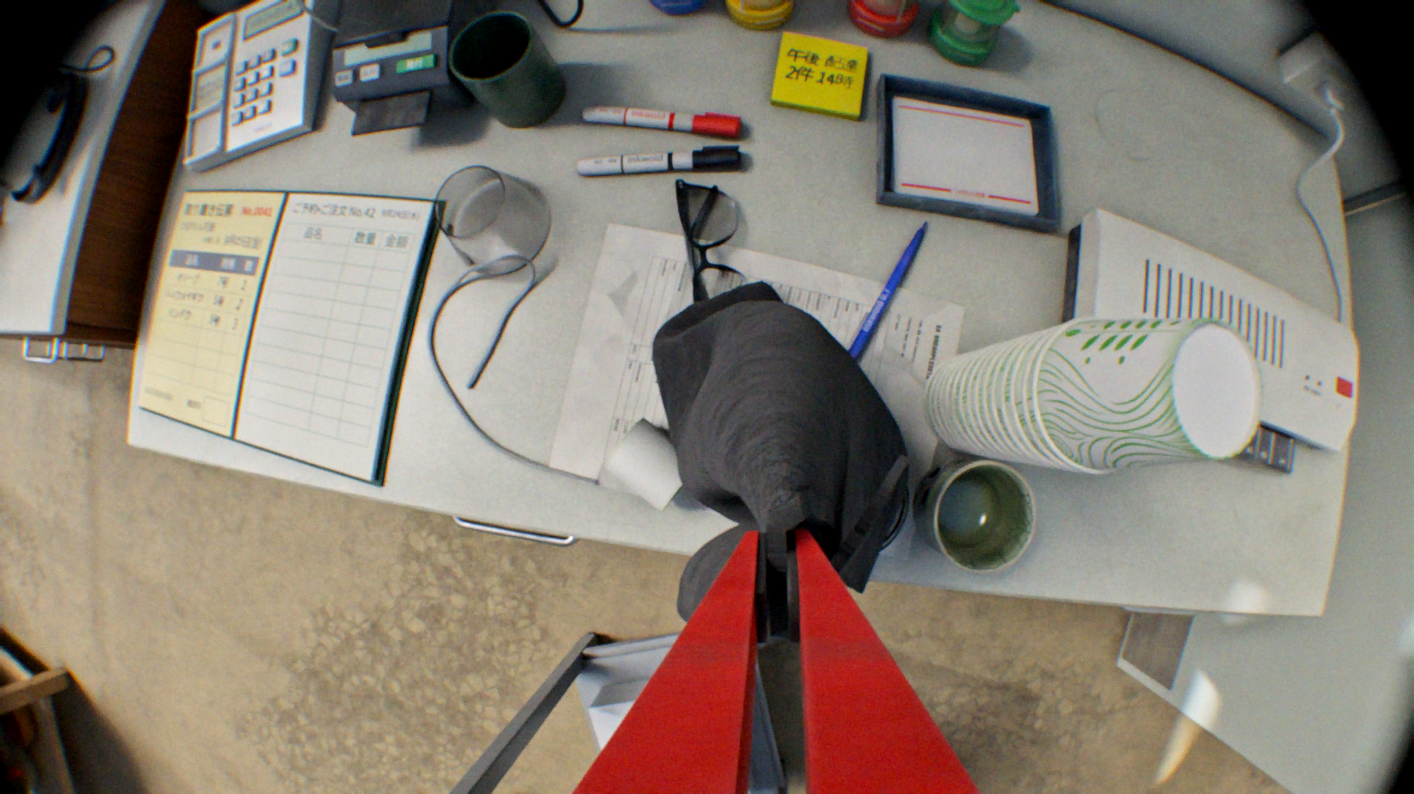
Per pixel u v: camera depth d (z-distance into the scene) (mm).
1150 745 1237
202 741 1431
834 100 520
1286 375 437
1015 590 543
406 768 1370
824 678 94
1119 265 448
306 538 1357
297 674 1381
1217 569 525
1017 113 515
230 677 1403
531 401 566
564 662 1130
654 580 1299
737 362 275
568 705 1327
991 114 514
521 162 555
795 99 523
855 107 519
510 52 517
